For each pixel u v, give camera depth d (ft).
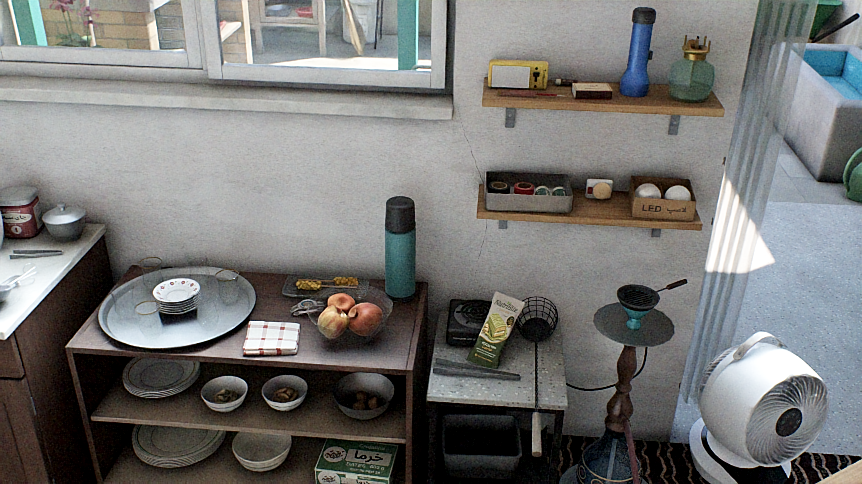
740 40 5.980
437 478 6.821
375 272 7.192
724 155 6.403
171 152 6.818
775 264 10.802
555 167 6.576
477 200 6.776
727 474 7.181
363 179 6.778
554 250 6.931
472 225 6.889
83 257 6.830
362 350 6.227
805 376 6.678
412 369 6.033
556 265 6.998
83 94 6.537
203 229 7.142
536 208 6.223
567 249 6.916
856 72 14.955
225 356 6.136
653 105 5.746
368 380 6.811
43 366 6.302
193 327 6.439
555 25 6.048
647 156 6.463
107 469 6.933
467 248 6.997
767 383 6.596
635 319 6.197
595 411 7.696
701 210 6.639
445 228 6.925
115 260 7.377
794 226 11.772
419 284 7.076
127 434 7.291
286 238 7.110
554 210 6.222
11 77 6.821
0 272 6.384
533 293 7.149
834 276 10.552
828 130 12.805
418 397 6.728
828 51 15.415
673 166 6.483
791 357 6.825
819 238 11.461
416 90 6.616
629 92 5.892
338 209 6.931
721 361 6.990
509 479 6.823
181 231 7.171
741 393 6.677
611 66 6.154
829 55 15.448
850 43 15.936
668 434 7.748
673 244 6.805
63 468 6.696
